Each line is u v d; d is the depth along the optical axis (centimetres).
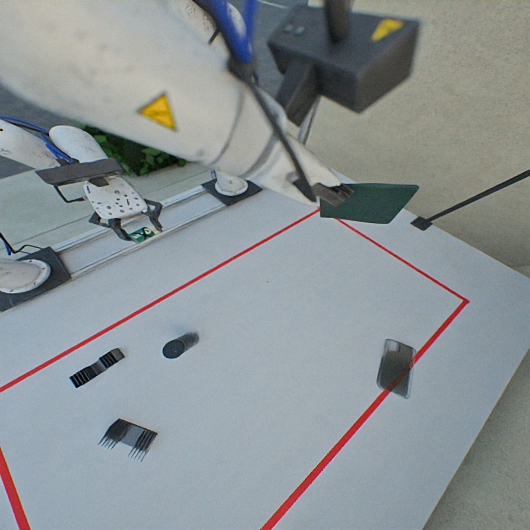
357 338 45.8
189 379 40.4
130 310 46.7
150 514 31.3
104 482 32.7
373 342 45.5
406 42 7.6
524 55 47.7
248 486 33.2
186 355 42.5
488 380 42.7
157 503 31.9
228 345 43.9
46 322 44.6
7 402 37.3
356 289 51.9
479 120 60.6
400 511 32.6
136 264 52.7
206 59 8.5
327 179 16.8
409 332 47.0
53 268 48.5
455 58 55.2
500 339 47.1
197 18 26.1
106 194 35.4
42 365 40.5
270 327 46.2
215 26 7.1
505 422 40.9
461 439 37.5
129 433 35.6
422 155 78.0
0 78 7.1
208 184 65.6
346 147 98.5
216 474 33.8
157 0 7.3
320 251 57.3
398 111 73.1
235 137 11.3
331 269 54.5
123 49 6.9
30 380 39.2
